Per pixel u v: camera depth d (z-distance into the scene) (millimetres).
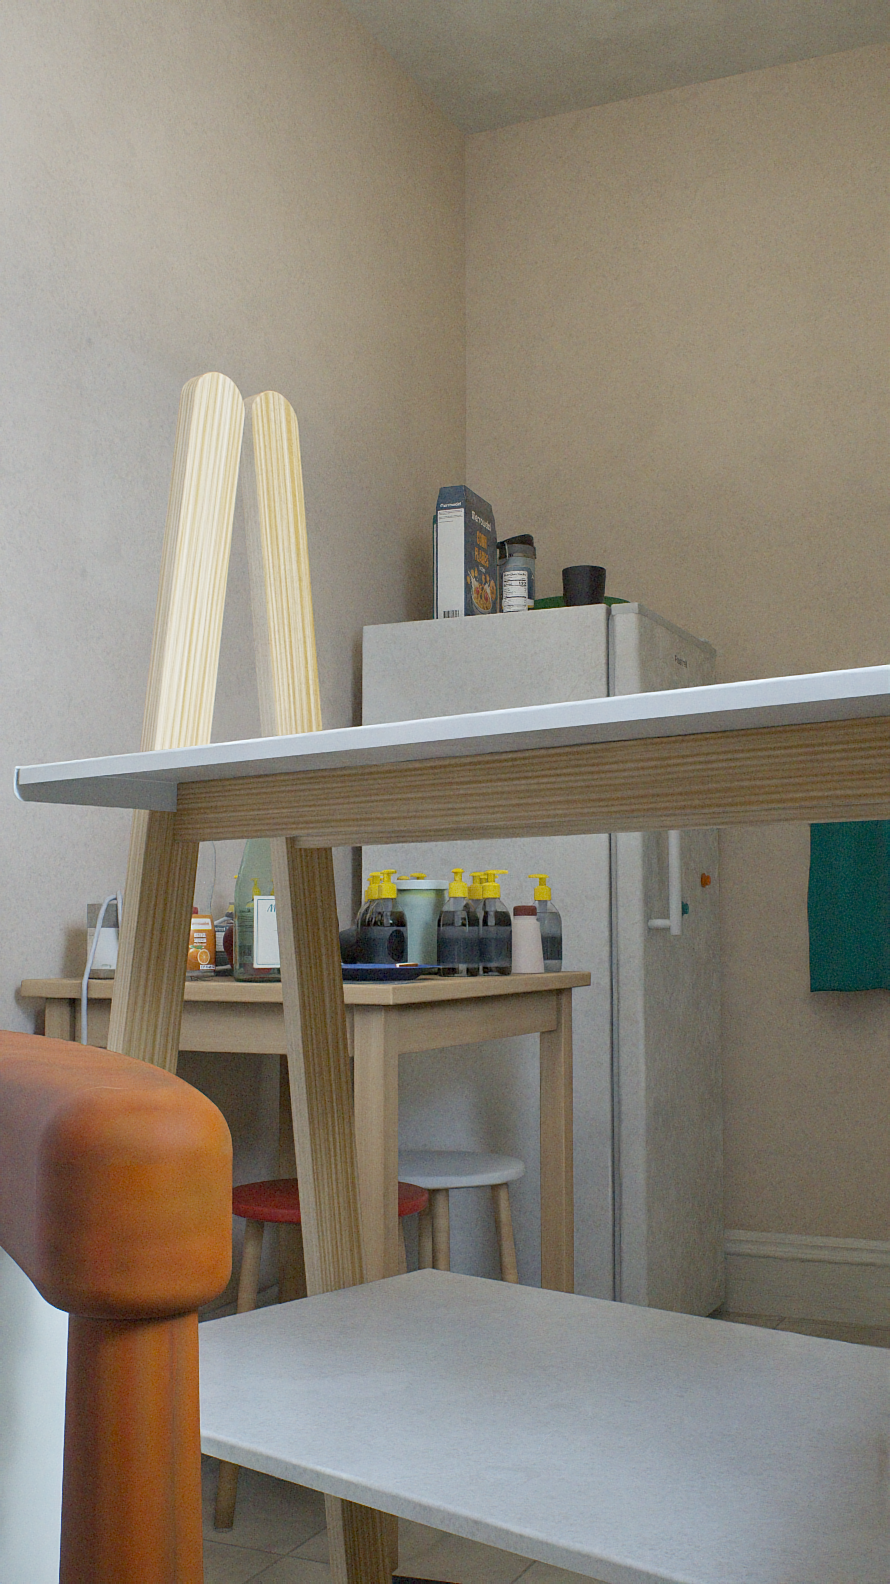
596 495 3705
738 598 3542
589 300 3750
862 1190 3331
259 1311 1248
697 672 3312
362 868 3161
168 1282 231
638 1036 2896
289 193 3113
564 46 3520
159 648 1236
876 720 851
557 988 2551
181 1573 234
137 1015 1188
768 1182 3415
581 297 3759
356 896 3258
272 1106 2928
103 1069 276
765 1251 3386
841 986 3290
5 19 2349
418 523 3595
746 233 3599
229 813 1185
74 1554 233
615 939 2941
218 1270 239
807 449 3502
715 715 847
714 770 915
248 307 2957
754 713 840
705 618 3571
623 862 2933
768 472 3535
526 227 3834
